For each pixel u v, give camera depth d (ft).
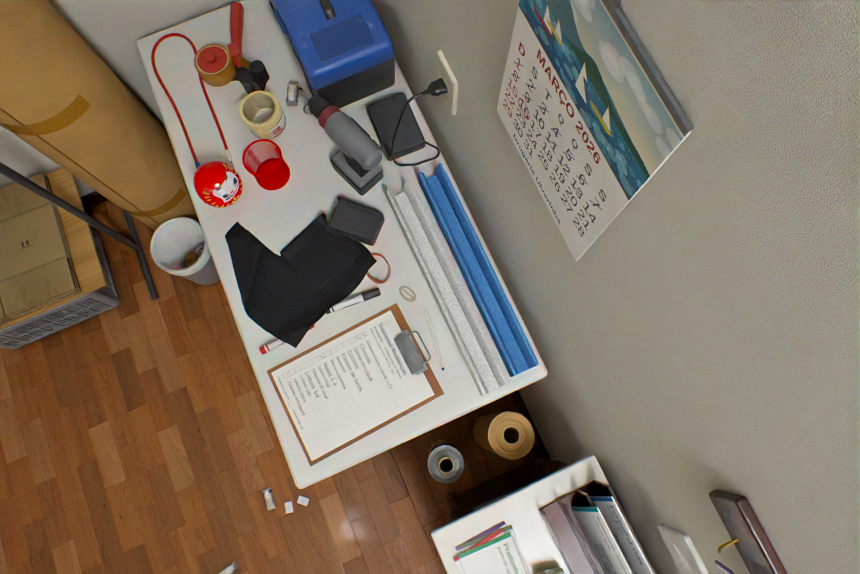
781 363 1.686
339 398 4.263
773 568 2.168
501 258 4.591
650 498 3.432
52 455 6.521
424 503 6.369
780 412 1.793
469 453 6.494
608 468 4.085
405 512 6.347
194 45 4.998
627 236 2.309
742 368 1.897
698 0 1.410
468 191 4.733
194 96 4.895
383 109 4.692
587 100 2.105
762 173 1.444
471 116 3.741
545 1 2.099
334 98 4.664
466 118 3.875
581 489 3.897
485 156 3.816
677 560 3.321
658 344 2.445
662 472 3.046
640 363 2.723
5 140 5.708
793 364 1.635
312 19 4.386
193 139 4.798
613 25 1.758
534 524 3.870
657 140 1.786
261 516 6.348
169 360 6.774
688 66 1.544
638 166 1.955
